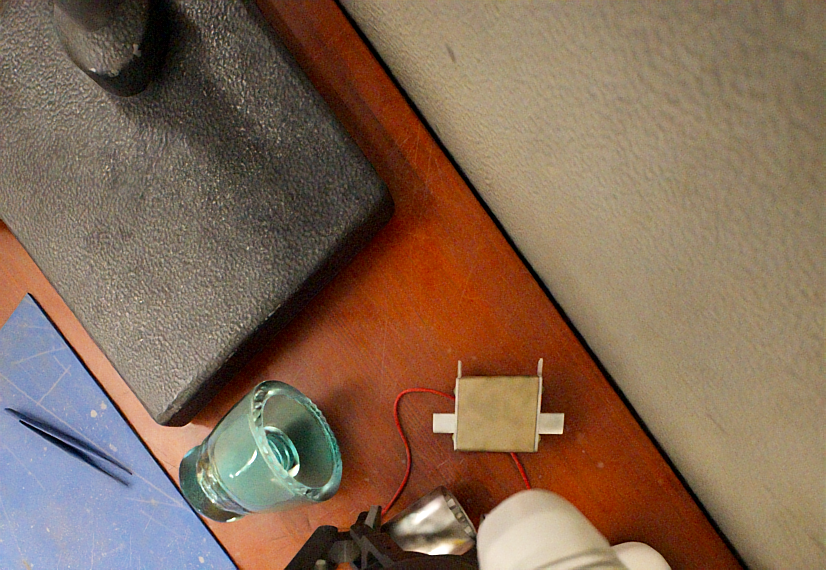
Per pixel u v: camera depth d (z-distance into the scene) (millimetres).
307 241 250
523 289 260
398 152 261
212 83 244
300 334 296
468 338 273
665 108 104
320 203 244
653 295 162
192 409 303
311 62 262
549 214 196
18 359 347
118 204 271
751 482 190
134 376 292
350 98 261
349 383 295
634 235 148
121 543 360
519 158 186
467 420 254
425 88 229
